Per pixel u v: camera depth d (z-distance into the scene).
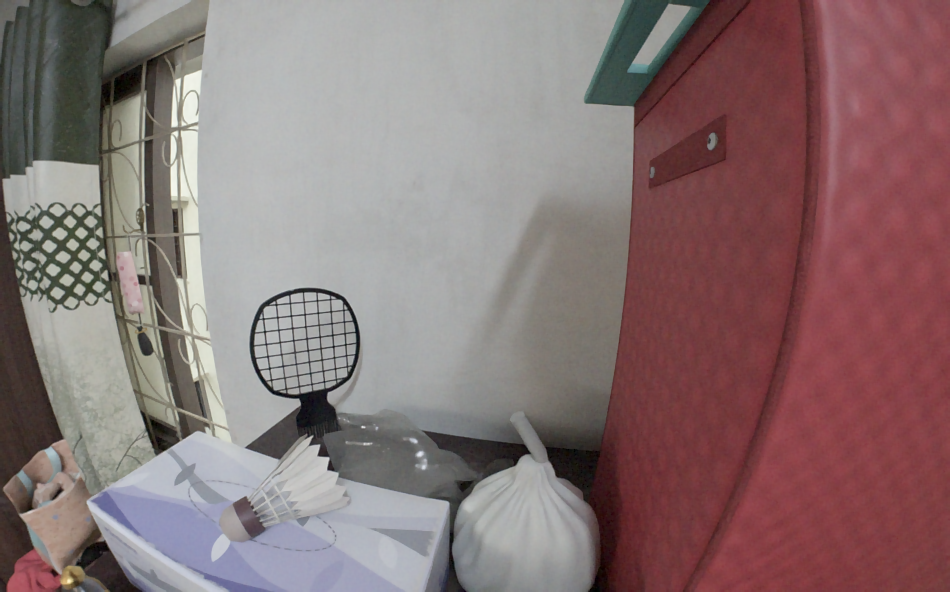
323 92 0.431
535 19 0.357
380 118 0.422
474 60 0.383
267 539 0.174
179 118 0.590
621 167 0.373
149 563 0.149
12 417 0.586
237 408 0.586
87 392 0.548
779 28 0.077
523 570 0.189
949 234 0.062
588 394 0.432
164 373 0.754
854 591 0.089
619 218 0.385
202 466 0.228
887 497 0.081
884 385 0.077
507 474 0.228
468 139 0.405
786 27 0.074
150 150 0.641
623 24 0.148
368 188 0.444
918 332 0.070
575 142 0.379
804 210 0.078
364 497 0.225
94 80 0.496
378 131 0.426
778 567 0.097
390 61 0.404
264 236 0.495
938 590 0.076
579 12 0.345
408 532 0.196
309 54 0.425
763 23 0.084
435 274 0.446
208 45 0.458
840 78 0.065
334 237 0.468
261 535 0.176
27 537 0.555
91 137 0.522
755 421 0.096
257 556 0.160
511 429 0.465
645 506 0.179
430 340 0.465
